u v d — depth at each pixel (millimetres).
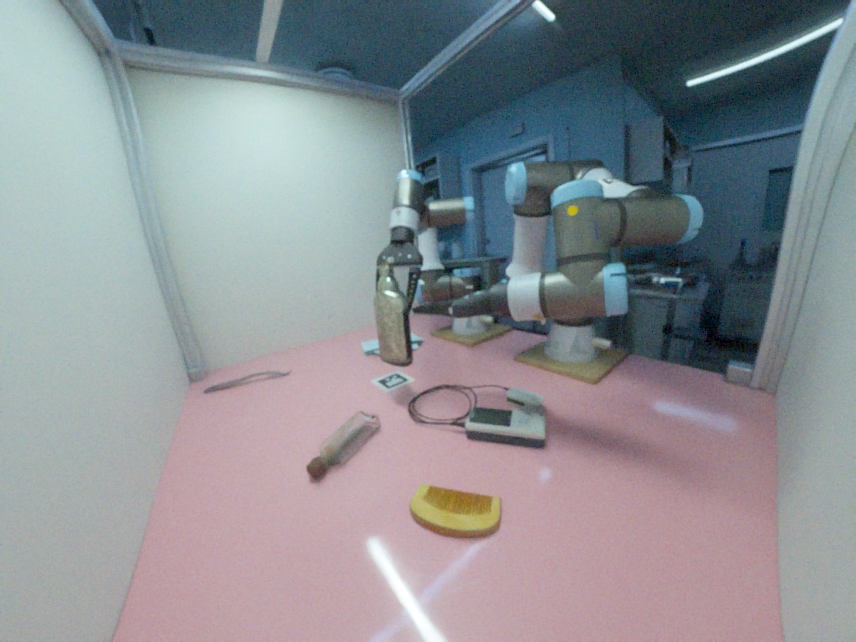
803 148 324
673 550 228
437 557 260
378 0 1173
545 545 258
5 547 150
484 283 2494
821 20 1393
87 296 324
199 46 1252
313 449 442
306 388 666
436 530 285
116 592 217
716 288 2809
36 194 259
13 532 156
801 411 255
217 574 251
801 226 350
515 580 231
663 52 1607
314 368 788
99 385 304
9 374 183
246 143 797
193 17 1079
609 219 296
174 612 215
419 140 3163
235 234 833
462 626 201
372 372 720
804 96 1948
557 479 335
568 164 449
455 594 226
